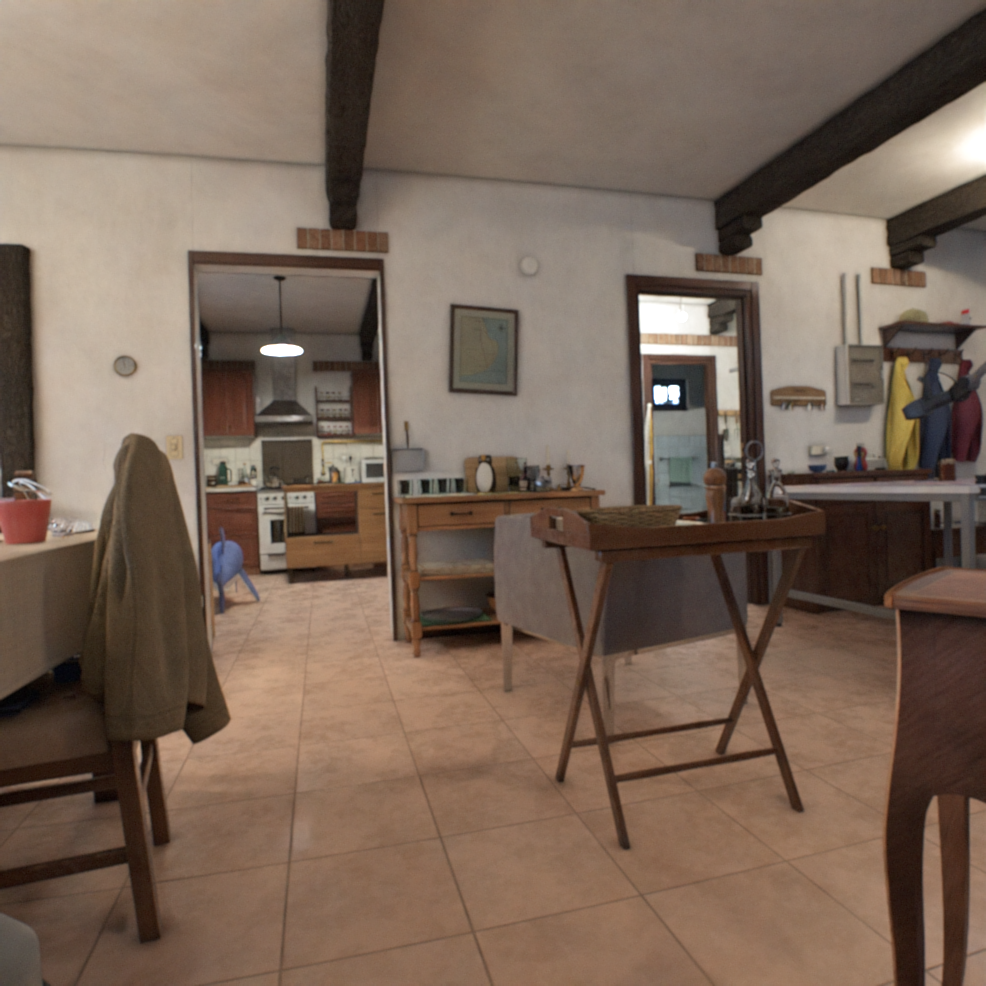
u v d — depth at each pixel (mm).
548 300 3818
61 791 1479
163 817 1554
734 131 3262
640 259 3971
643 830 1556
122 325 3232
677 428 7867
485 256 3718
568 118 3107
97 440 3206
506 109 3013
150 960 1153
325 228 3487
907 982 705
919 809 686
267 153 3321
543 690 2649
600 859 1442
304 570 6859
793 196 3609
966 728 659
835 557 3856
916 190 3994
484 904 1299
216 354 7002
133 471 1146
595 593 1527
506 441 3756
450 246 3665
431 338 3640
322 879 1400
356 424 7070
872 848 1426
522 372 3779
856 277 4398
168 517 1212
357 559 6025
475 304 3704
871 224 4432
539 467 3808
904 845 696
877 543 3935
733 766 1880
